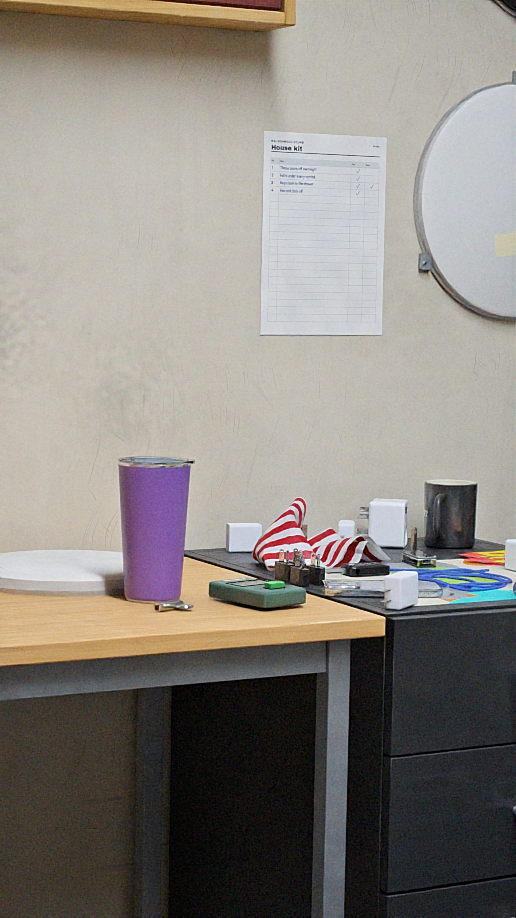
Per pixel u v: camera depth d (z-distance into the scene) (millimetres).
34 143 2838
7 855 2916
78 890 2975
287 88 3017
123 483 2500
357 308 3107
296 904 2680
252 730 2775
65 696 2937
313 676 2625
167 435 2976
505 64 3195
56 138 2853
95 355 2911
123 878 3008
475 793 2531
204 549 2993
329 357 3093
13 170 2827
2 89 2809
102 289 2906
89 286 2897
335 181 3068
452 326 3193
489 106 3163
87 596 2551
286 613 2455
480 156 3163
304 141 3037
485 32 3172
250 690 2777
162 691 2920
